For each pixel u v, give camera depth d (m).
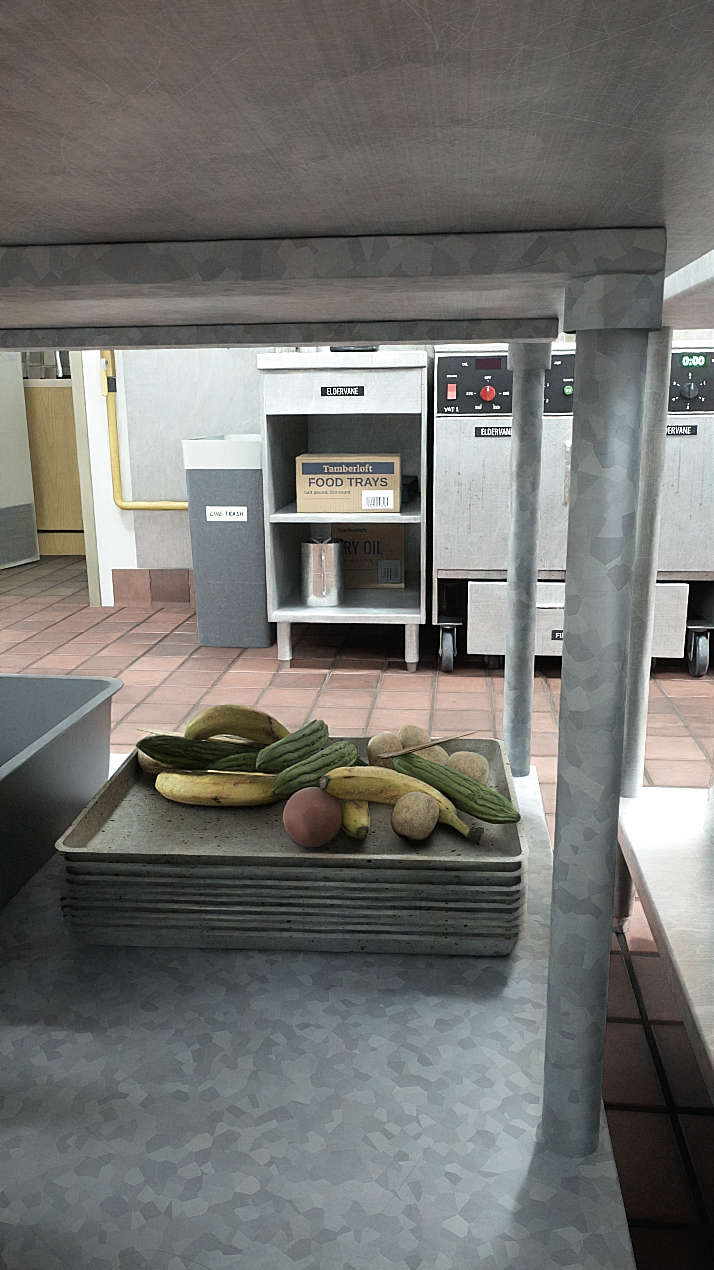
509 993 0.854
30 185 0.389
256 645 3.054
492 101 0.287
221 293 0.585
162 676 2.752
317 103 0.287
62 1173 0.660
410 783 0.990
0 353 4.415
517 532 1.259
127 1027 0.813
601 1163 0.663
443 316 1.016
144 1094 0.734
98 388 3.508
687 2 0.216
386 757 1.034
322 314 0.977
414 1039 0.794
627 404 0.541
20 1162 0.670
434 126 0.312
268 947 0.921
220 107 0.289
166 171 0.368
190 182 0.387
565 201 0.433
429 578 3.026
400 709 2.439
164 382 3.473
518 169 0.371
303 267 0.521
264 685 2.652
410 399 2.557
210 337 1.091
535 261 0.507
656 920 1.034
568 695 0.594
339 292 0.587
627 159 0.358
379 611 2.761
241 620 3.039
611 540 0.559
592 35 0.235
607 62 0.254
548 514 2.566
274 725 1.130
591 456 0.551
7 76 0.260
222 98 0.281
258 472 2.904
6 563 4.551
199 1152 0.677
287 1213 0.625
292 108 0.291
